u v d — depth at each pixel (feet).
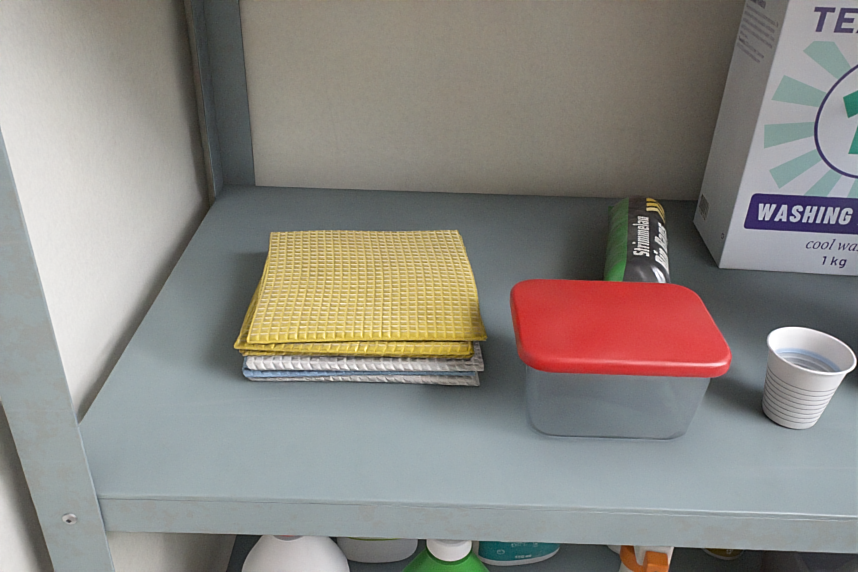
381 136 2.578
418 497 1.416
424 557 2.033
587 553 2.963
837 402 1.704
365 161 2.624
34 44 1.484
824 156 2.036
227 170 2.602
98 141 1.782
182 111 2.388
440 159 2.619
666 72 2.465
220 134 2.538
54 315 1.595
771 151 2.037
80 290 1.712
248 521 1.435
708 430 1.607
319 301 1.735
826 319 2.002
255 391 1.666
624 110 2.529
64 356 1.646
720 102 2.514
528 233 2.379
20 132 1.441
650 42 2.418
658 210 2.173
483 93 2.502
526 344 1.446
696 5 2.361
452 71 2.466
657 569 1.848
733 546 1.460
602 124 2.553
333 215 2.443
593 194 2.682
